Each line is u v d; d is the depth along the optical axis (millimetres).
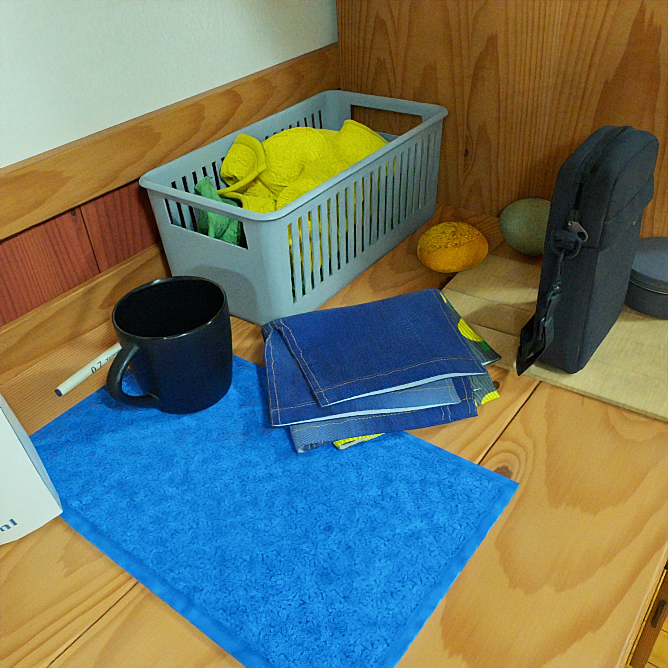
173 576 413
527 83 687
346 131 691
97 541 438
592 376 539
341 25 788
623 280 530
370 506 447
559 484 457
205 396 520
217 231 630
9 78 527
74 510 460
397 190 691
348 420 494
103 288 643
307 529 435
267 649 371
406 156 681
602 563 406
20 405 561
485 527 428
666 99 616
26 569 428
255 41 721
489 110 728
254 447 498
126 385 567
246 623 384
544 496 450
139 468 488
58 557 434
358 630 376
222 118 695
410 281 682
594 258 458
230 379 543
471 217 789
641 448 479
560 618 379
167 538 436
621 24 607
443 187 816
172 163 640
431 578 400
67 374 591
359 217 647
